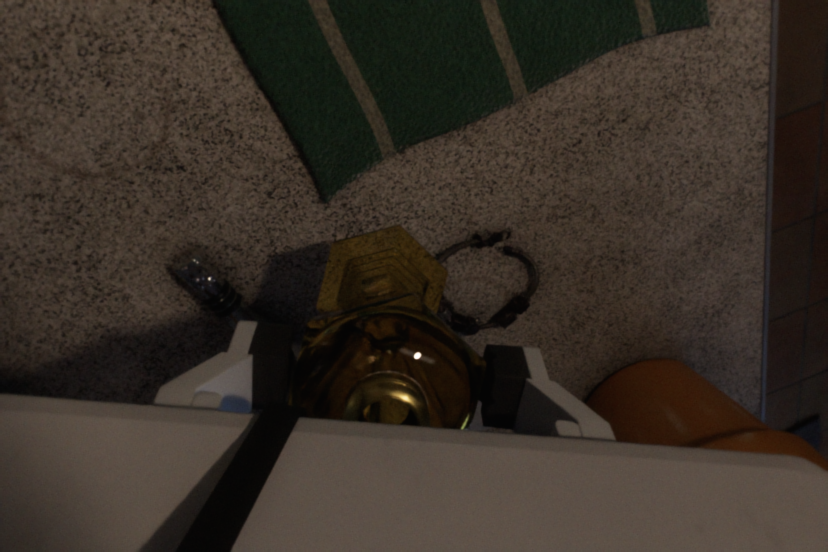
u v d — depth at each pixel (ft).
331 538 0.375
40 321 1.104
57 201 1.000
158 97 0.953
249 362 0.554
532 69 1.057
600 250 1.319
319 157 1.048
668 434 1.316
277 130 1.022
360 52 0.981
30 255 1.036
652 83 1.138
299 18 0.931
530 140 1.141
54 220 1.015
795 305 6.218
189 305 1.157
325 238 1.149
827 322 6.481
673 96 1.163
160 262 1.098
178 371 1.230
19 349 1.123
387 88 1.020
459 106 1.056
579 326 1.423
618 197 1.256
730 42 1.131
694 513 0.429
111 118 0.953
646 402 1.407
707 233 1.364
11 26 0.860
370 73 1.001
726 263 1.427
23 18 0.858
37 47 0.880
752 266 1.452
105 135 0.964
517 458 0.449
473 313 1.329
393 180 1.119
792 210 5.523
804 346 6.610
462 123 1.073
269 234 1.118
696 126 1.210
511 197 1.197
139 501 0.379
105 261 1.073
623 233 1.309
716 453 0.485
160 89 0.947
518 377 0.579
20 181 0.970
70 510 0.367
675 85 1.151
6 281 1.050
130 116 0.958
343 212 1.130
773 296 6.070
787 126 5.020
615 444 0.479
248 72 0.964
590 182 1.221
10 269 1.041
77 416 0.426
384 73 1.006
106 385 1.207
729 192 1.317
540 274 1.315
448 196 1.163
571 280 1.344
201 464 0.407
